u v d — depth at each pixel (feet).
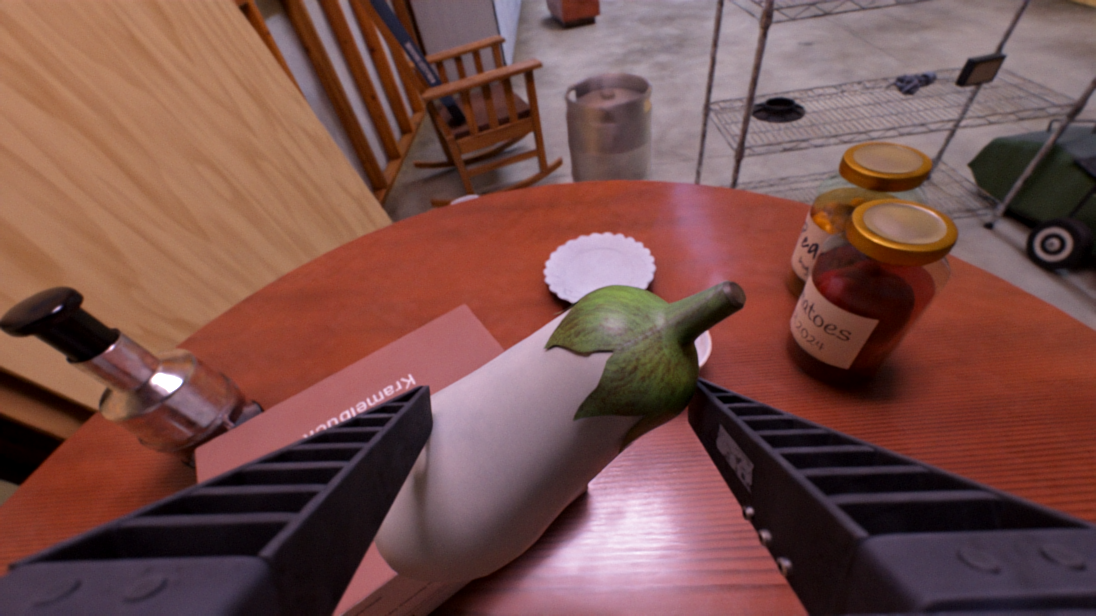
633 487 1.301
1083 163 5.193
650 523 1.226
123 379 1.222
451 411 0.506
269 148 4.121
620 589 1.126
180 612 0.189
